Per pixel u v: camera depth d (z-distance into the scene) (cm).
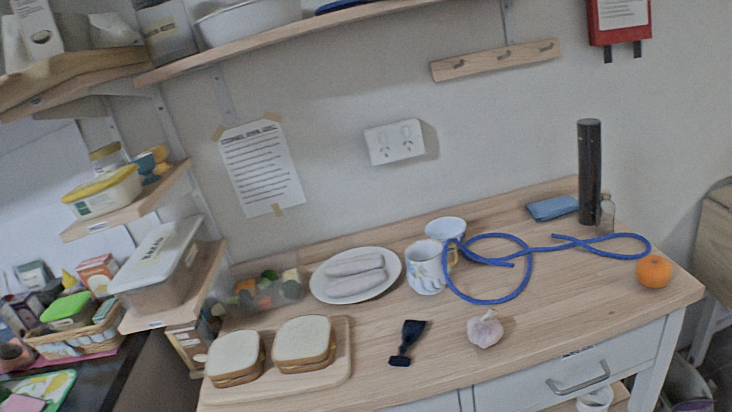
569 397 66.0
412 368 59.1
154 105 76.0
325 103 80.4
